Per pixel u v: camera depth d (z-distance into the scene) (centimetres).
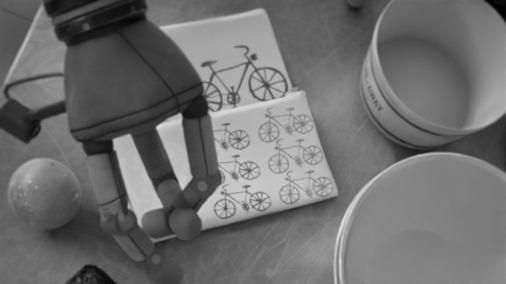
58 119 57.5
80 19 38.9
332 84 64.3
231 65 61.2
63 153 57.0
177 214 44.7
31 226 52.7
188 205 45.6
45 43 58.5
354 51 65.6
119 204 42.5
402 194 57.7
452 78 67.4
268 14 64.2
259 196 58.4
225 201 57.5
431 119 65.9
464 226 60.3
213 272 58.0
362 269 58.1
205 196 45.0
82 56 39.7
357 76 65.1
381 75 57.5
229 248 58.7
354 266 56.5
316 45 64.8
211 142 43.8
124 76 39.4
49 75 44.0
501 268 59.7
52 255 55.1
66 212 52.1
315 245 60.6
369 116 64.1
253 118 59.7
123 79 39.3
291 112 60.4
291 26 64.5
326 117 63.5
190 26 60.6
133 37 39.9
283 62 62.7
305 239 60.5
